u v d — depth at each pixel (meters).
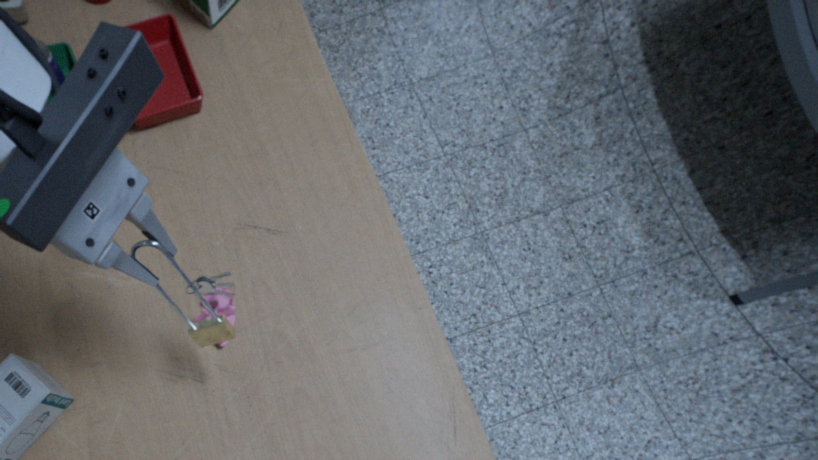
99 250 0.341
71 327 0.578
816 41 1.357
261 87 0.628
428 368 0.574
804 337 1.489
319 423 0.563
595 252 1.530
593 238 1.537
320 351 0.576
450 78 1.619
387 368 0.573
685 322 1.497
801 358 1.480
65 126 0.233
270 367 0.573
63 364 0.572
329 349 0.576
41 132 0.238
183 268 0.590
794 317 1.497
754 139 1.574
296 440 0.560
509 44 1.635
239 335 0.578
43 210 0.236
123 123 0.252
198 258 0.592
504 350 1.481
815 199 1.545
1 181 0.235
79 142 0.236
